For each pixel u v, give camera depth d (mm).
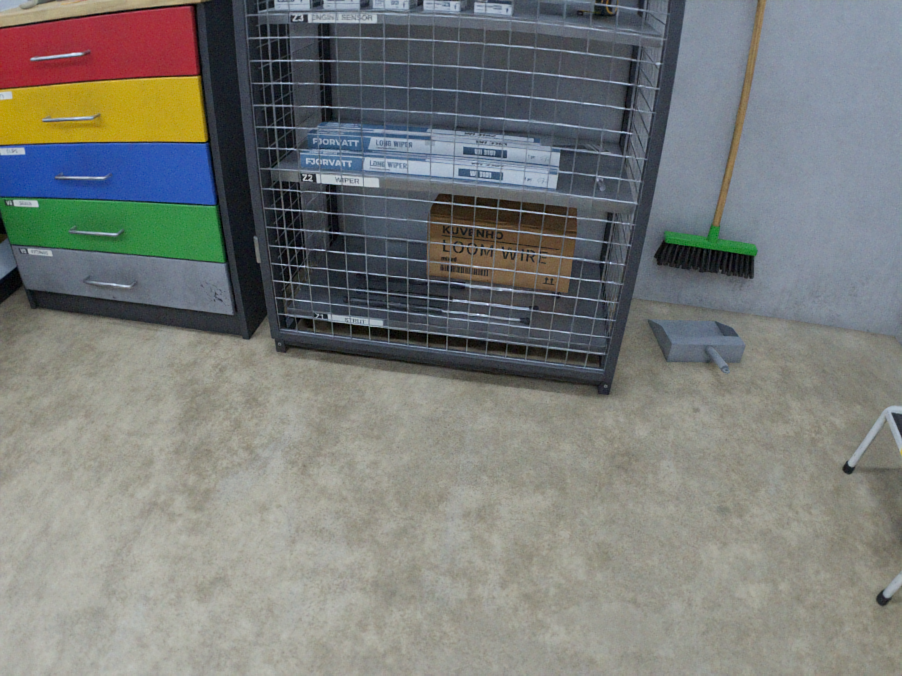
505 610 1089
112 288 1701
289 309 1675
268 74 1599
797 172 1663
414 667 989
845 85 1480
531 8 1342
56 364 1609
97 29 1246
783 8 1404
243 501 1271
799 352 1794
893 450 1431
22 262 1707
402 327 1647
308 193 1985
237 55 1207
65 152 1456
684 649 1013
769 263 1850
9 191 1557
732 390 1633
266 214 1449
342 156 1418
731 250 1771
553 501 1309
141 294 1695
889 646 968
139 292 1692
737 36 1480
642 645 1024
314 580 1124
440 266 1813
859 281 1816
